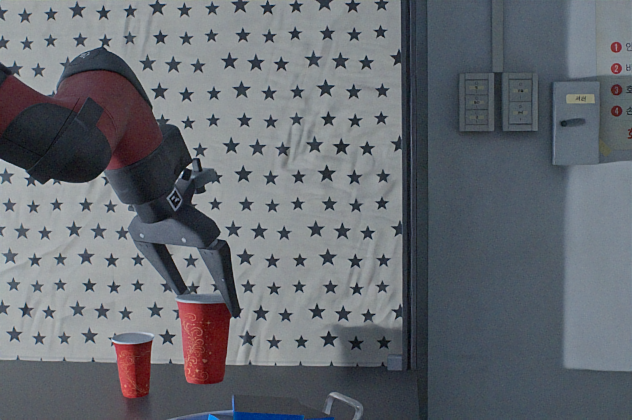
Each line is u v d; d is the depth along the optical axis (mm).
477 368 1938
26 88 874
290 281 1842
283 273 1841
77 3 1822
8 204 1880
